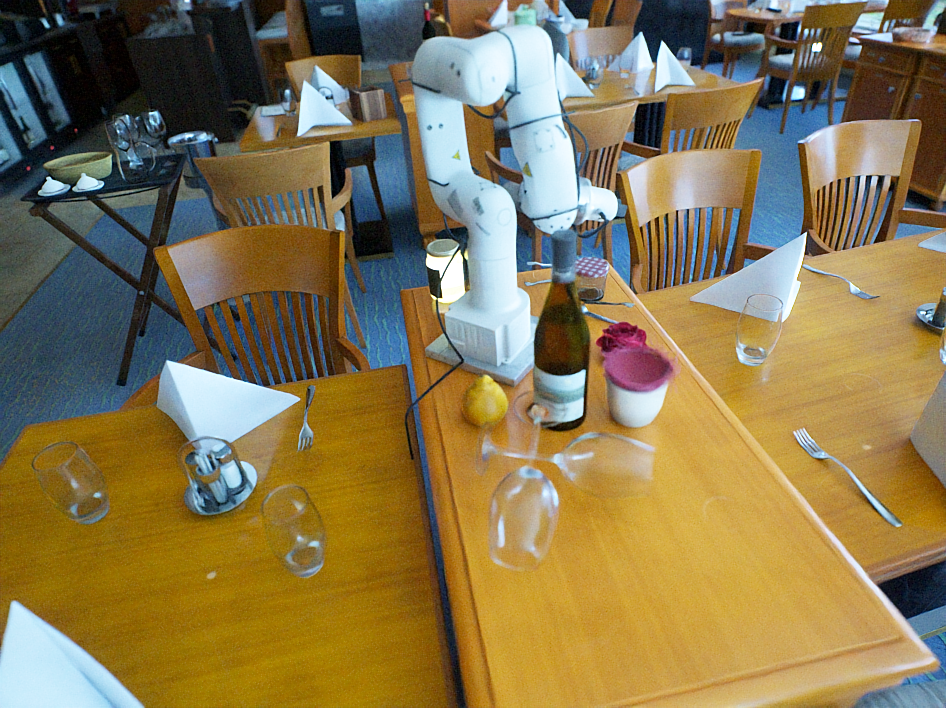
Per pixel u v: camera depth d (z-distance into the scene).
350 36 7.952
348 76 3.716
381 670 0.734
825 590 0.660
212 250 1.506
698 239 1.867
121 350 2.763
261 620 0.799
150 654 0.770
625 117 2.333
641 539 0.729
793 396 1.094
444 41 0.829
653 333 1.087
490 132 3.039
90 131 6.344
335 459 1.038
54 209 4.407
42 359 2.744
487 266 0.954
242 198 2.190
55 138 5.626
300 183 2.187
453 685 0.715
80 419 1.175
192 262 1.493
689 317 1.329
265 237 1.520
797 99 5.341
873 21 5.944
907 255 1.494
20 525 0.962
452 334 1.026
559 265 0.758
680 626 0.637
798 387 1.113
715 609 0.650
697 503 0.768
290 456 1.052
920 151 3.408
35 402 2.478
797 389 1.109
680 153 1.771
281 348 1.632
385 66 8.289
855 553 0.823
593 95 3.037
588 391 0.965
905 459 0.954
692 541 0.722
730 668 0.598
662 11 6.616
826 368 1.153
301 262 1.524
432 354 1.060
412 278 3.156
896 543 0.831
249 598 0.827
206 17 5.281
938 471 0.920
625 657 0.614
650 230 1.796
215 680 0.737
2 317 3.099
